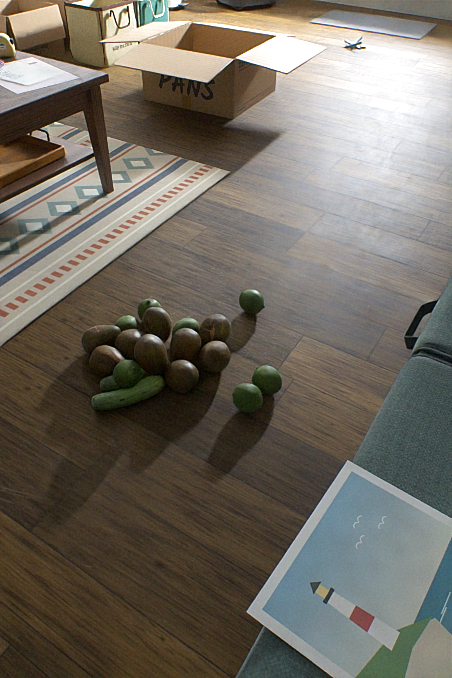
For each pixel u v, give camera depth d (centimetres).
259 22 379.4
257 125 239.1
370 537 52.1
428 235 173.6
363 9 416.5
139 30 267.5
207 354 122.5
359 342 135.9
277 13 401.0
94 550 95.2
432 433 61.5
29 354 131.1
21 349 132.4
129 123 238.9
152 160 210.1
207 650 83.5
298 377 126.7
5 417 116.8
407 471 57.7
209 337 129.0
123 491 103.9
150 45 241.0
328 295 149.8
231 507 101.8
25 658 82.2
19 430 114.3
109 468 107.7
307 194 192.6
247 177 201.7
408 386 67.1
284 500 103.0
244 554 95.0
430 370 68.9
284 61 228.7
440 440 60.8
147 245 167.0
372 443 60.9
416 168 209.7
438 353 72.2
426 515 53.8
